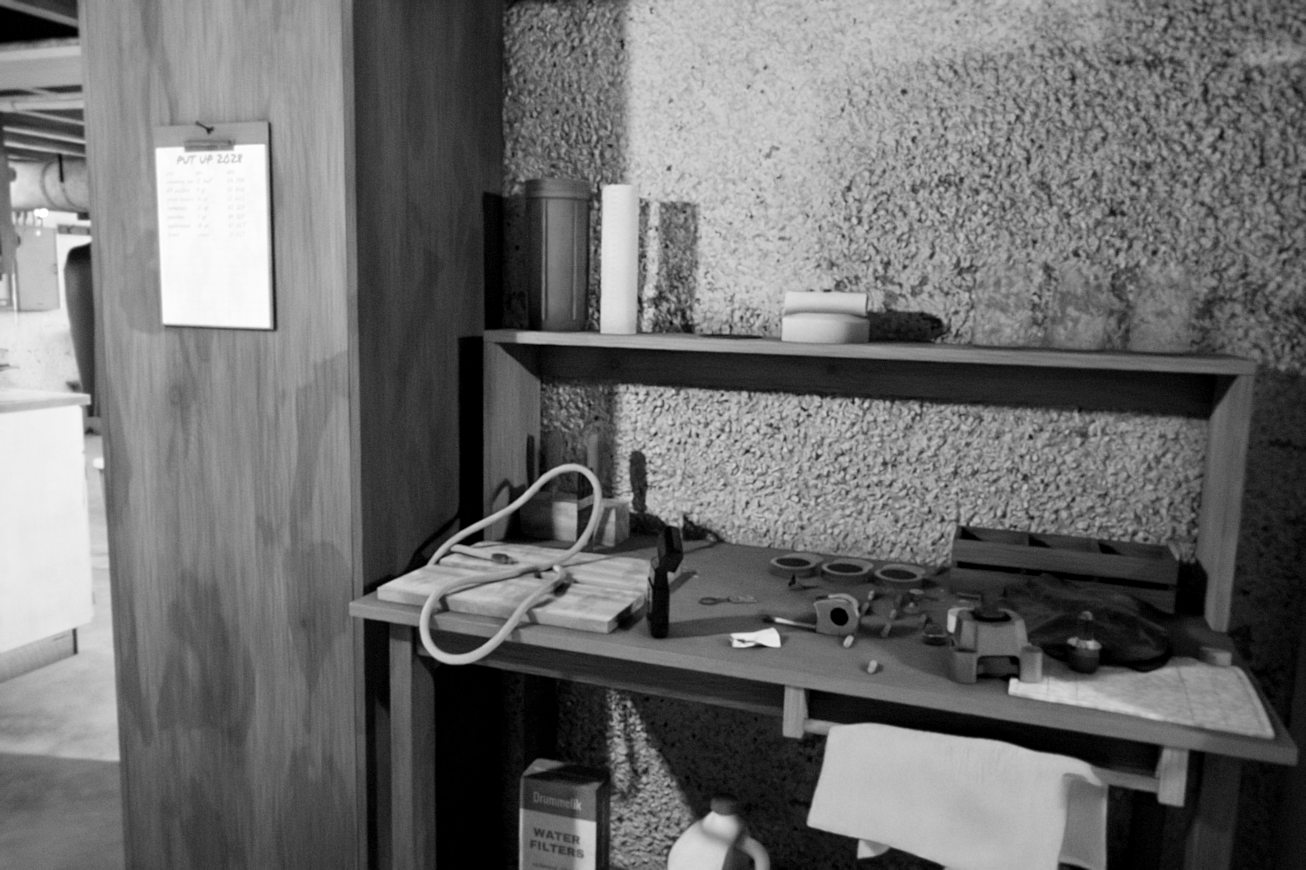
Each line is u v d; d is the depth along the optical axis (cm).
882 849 121.8
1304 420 151.6
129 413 172.7
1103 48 155.0
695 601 149.4
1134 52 153.6
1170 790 110.0
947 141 164.7
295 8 150.8
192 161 160.3
